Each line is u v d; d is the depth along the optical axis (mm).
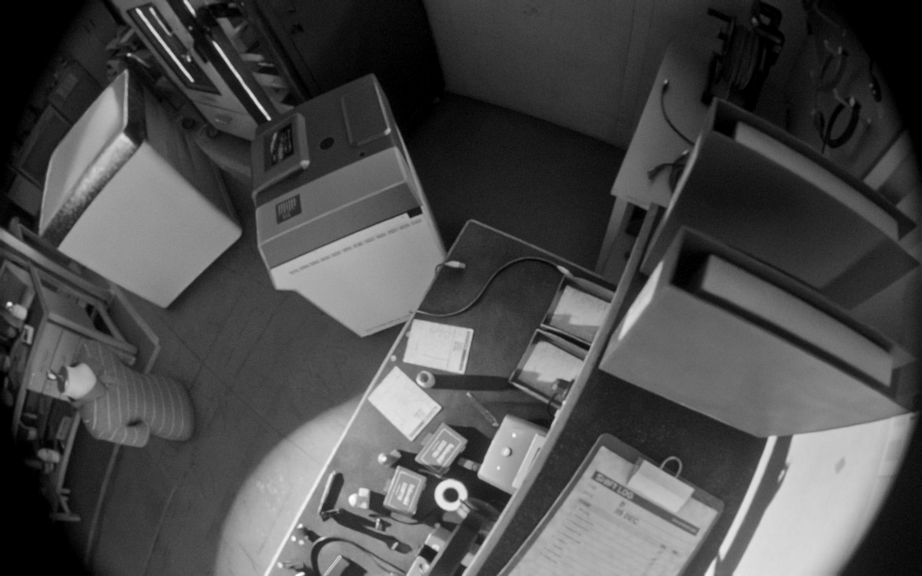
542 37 1562
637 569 442
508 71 1866
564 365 934
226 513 1584
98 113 1357
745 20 947
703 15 1042
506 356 970
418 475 885
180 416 1672
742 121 319
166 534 1566
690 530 447
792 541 322
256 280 1997
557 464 522
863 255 279
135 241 1589
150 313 2068
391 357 1012
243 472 1650
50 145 3017
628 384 544
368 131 1019
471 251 1078
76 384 1111
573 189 1890
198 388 1838
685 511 459
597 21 1338
